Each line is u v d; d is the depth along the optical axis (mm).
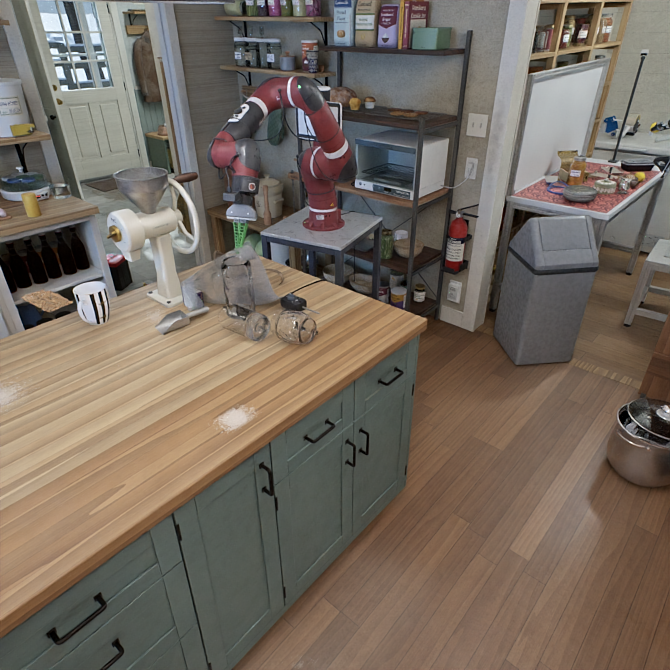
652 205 3858
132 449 1243
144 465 1198
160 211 1747
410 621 1798
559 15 3060
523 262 2866
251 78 3846
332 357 1572
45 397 1416
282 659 1697
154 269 4302
